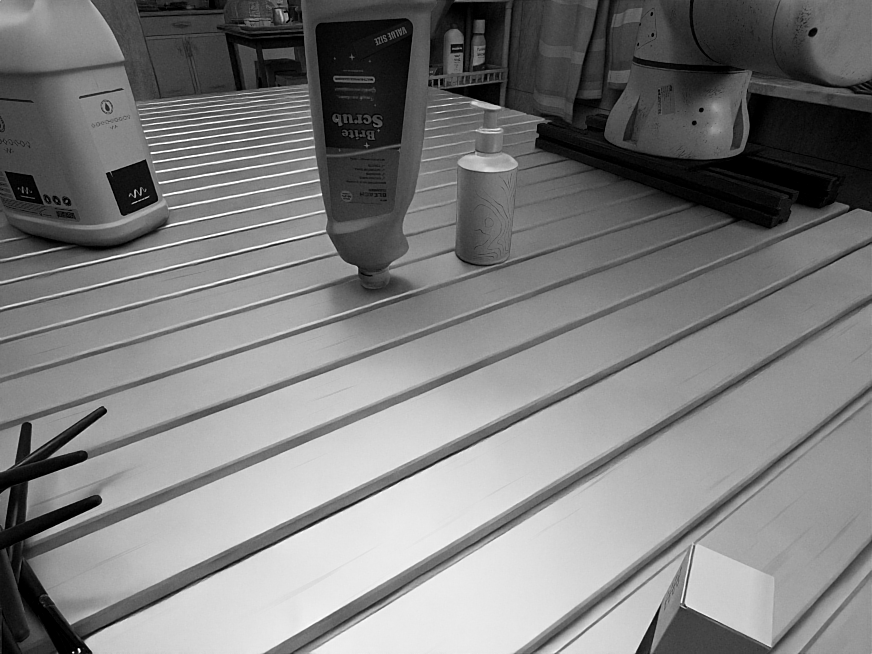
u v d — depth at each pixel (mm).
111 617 244
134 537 272
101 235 548
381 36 353
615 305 470
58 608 240
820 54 462
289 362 397
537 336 427
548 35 1712
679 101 665
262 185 739
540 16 1860
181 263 536
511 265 531
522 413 358
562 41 1695
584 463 314
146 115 1131
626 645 227
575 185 736
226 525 278
